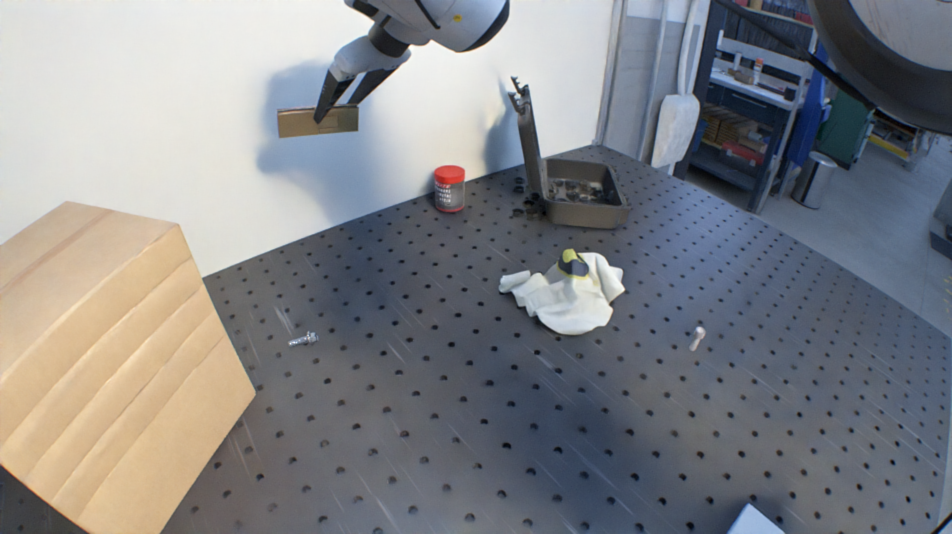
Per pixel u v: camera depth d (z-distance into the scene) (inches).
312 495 19.23
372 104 35.04
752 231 40.48
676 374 25.67
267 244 35.45
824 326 28.89
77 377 12.11
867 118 143.66
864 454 19.49
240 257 34.30
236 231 32.92
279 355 26.84
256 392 24.02
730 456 20.73
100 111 21.50
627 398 24.32
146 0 19.92
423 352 27.16
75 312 11.89
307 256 35.22
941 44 2.59
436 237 37.67
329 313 29.78
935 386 22.76
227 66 25.90
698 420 22.82
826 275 34.57
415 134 39.48
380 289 31.98
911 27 2.80
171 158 26.53
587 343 27.92
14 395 9.46
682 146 81.25
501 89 42.92
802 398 23.47
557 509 19.05
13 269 13.39
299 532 17.63
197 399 18.95
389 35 18.62
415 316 29.76
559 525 18.39
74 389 11.98
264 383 24.60
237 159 30.01
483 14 14.07
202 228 30.77
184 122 25.91
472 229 38.80
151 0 20.14
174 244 16.37
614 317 29.92
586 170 45.81
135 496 14.98
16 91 16.83
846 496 17.61
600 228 39.52
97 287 12.79
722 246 37.85
